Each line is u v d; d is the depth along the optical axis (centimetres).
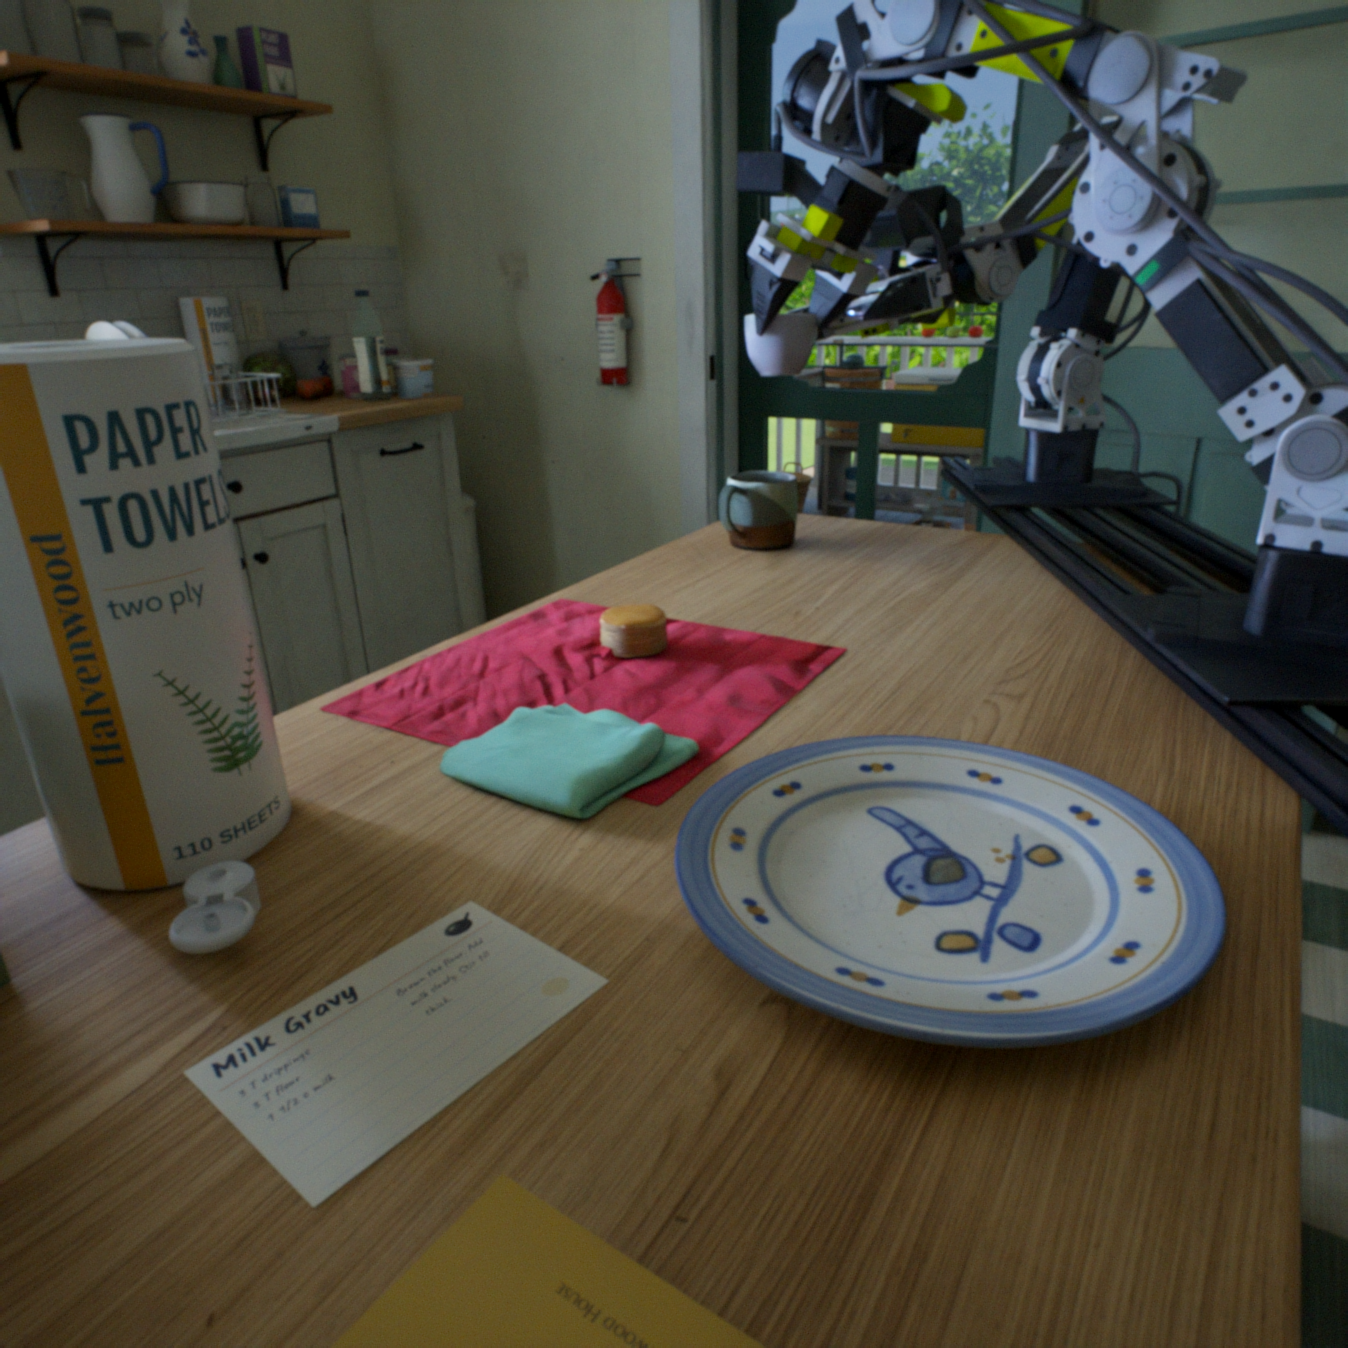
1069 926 46.3
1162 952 42.5
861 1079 39.1
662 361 290.0
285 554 239.1
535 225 296.4
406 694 76.9
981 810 56.6
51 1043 42.1
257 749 54.7
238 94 245.9
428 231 317.9
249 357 275.3
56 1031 42.8
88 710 48.1
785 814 55.6
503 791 60.2
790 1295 30.9
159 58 249.4
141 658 48.1
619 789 60.5
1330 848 213.5
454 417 339.8
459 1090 39.0
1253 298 66.0
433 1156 36.1
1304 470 67.2
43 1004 44.4
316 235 272.4
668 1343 28.0
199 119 261.0
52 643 46.7
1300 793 58.8
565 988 44.5
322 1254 32.6
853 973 42.3
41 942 48.7
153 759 49.9
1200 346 69.9
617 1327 28.5
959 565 107.4
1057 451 123.6
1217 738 66.6
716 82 257.4
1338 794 55.2
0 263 226.4
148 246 254.6
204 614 50.0
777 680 77.8
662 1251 32.4
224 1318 30.6
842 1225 33.1
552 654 84.4
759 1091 38.7
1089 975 41.8
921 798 58.0
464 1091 38.9
